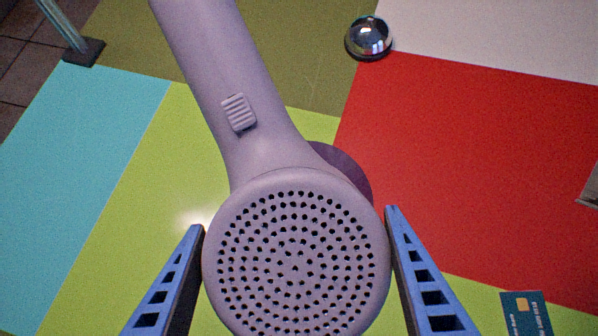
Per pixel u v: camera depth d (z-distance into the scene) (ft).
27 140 2.336
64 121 2.372
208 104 0.669
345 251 0.500
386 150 2.118
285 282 0.506
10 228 2.108
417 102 2.227
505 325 1.722
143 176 2.173
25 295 1.951
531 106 2.157
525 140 2.076
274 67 2.413
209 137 2.243
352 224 0.498
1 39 6.539
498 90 2.216
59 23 2.315
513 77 2.243
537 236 1.868
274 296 0.507
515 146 2.067
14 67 6.261
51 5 2.254
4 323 1.903
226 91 0.652
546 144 2.057
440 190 2.000
